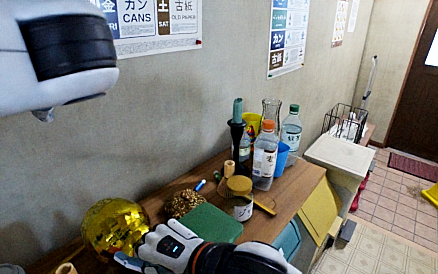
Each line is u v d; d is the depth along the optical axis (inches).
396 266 50.83
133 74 20.29
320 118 69.87
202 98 28.25
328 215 43.60
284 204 25.41
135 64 20.11
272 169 26.04
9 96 4.84
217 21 25.89
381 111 95.96
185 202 23.27
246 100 35.70
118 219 16.18
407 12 77.39
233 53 29.89
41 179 16.64
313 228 40.00
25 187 15.88
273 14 33.78
